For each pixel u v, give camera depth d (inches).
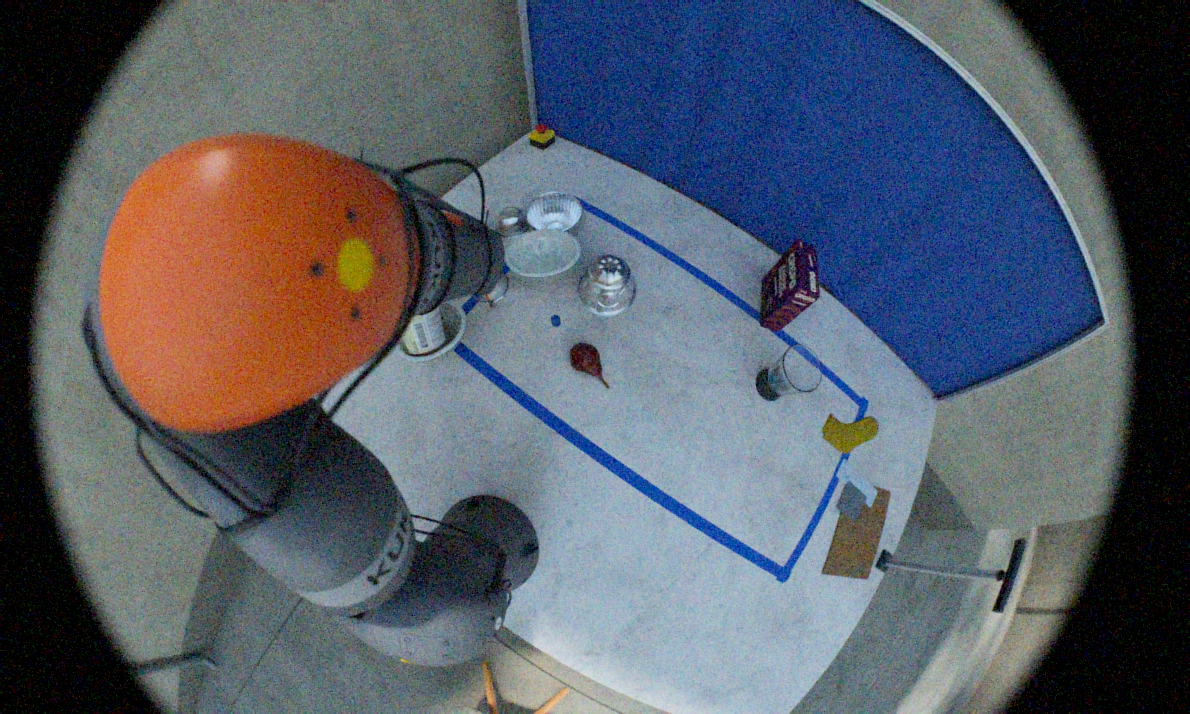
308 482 5.59
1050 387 11.31
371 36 20.34
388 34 21.68
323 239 2.97
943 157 12.77
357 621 8.59
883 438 28.37
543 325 32.61
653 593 24.35
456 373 30.95
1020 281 11.34
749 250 36.14
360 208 3.58
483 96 40.17
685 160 34.65
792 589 23.61
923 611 40.90
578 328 32.52
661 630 23.02
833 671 39.94
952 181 13.40
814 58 15.20
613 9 21.17
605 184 39.23
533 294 33.76
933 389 29.66
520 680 44.36
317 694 35.29
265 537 4.42
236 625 37.77
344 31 17.33
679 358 31.56
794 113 21.04
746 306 33.55
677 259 35.36
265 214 2.23
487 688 39.63
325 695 35.81
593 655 22.21
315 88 20.29
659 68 25.49
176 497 2.90
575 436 29.12
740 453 28.49
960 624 33.57
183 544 24.96
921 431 28.33
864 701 32.72
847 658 40.74
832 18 10.89
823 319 33.26
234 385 2.38
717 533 26.07
